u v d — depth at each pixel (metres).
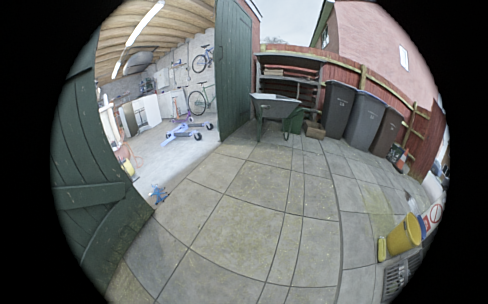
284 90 2.203
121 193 0.327
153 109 2.190
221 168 1.029
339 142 1.597
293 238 0.524
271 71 1.697
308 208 0.683
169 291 0.200
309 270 0.349
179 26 0.938
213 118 2.419
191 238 0.504
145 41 0.921
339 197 0.725
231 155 1.202
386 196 0.595
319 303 0.162
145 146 1.415
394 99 0.915
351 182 0.844
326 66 1.515
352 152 1.339
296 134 1.719
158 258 0.342
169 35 1.221
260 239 0.534
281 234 0.552
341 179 0.891
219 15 0.506
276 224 0.608
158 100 2.559
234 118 1.584
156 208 0.622
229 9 0.528
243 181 0.904
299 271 0.357
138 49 1.024
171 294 0.189
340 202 0.685
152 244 0.399
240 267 0.400
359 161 1.142
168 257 0.371
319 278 0.294
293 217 0.639
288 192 0.815
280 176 0.953
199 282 0.301
